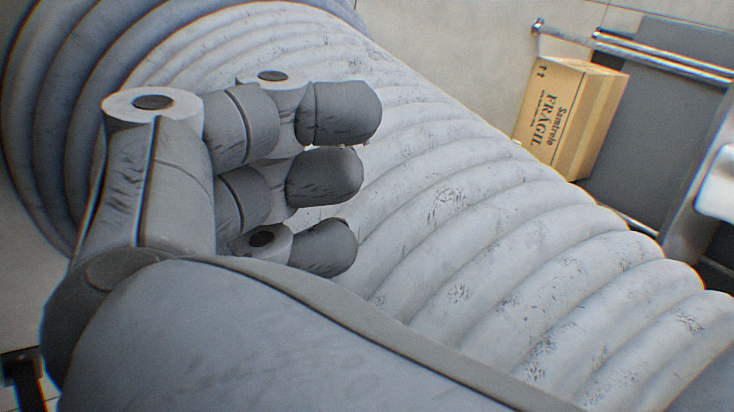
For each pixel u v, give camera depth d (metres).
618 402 0.292
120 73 0.606
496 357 0.327
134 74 0.600
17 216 0.842
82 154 0.623
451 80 1.274
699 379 0.263
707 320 0.329
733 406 0.229
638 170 1.507
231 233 0.187
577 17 1.448
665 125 1.435
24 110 0.672
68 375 0.079
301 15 0.644
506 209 0.393
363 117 0.182
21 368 0.940
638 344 0.310
